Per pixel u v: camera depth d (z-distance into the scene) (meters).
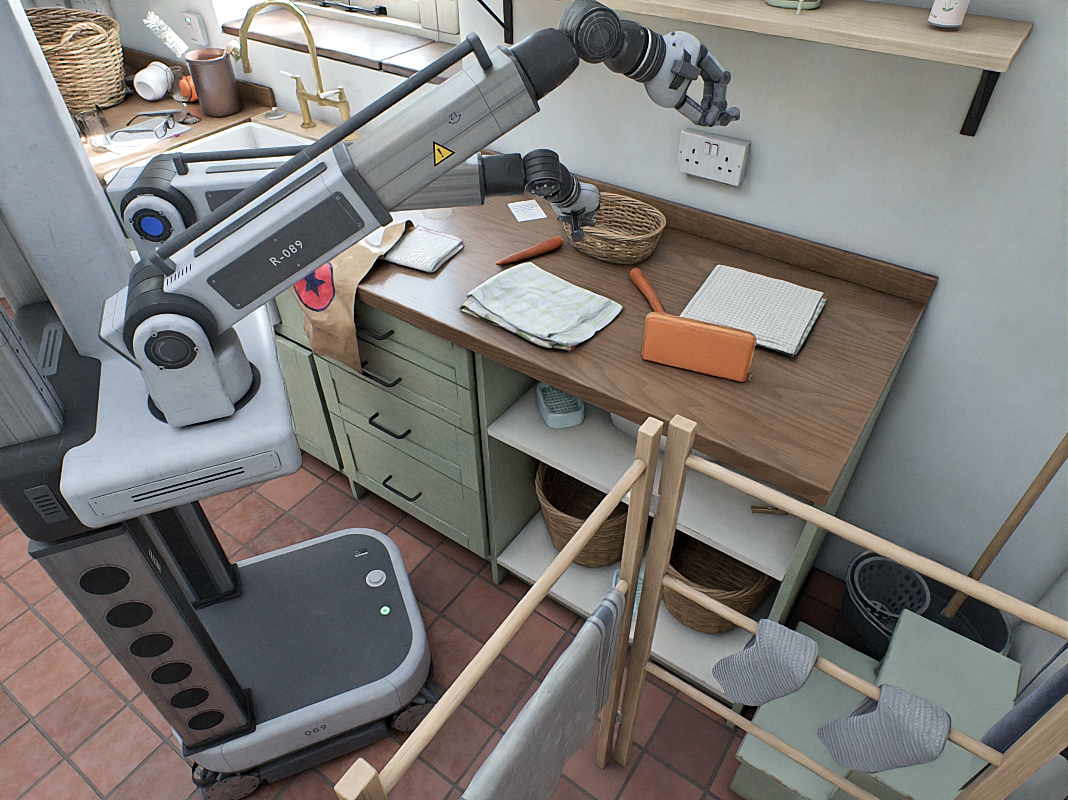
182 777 1.639
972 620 1.739
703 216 1.620
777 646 1.048
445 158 0.852
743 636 1.758
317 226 0.842
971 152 1.260
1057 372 1.383
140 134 2.135
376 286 1.501
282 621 1.648
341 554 1.789
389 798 1.604
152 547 1.134
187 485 0.907
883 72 1.270
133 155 2.024
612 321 1.402
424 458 1.810
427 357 1.547
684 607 1.671
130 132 2.076
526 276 1.488
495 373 1.539
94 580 1.057
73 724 1.732
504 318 1.374
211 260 0.827
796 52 1.334
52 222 0.893
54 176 0.862
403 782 1.630
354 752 1.680
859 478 1.799
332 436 2.077
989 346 1.430
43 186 0.864
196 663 1.268
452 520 1.928
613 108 1.619
